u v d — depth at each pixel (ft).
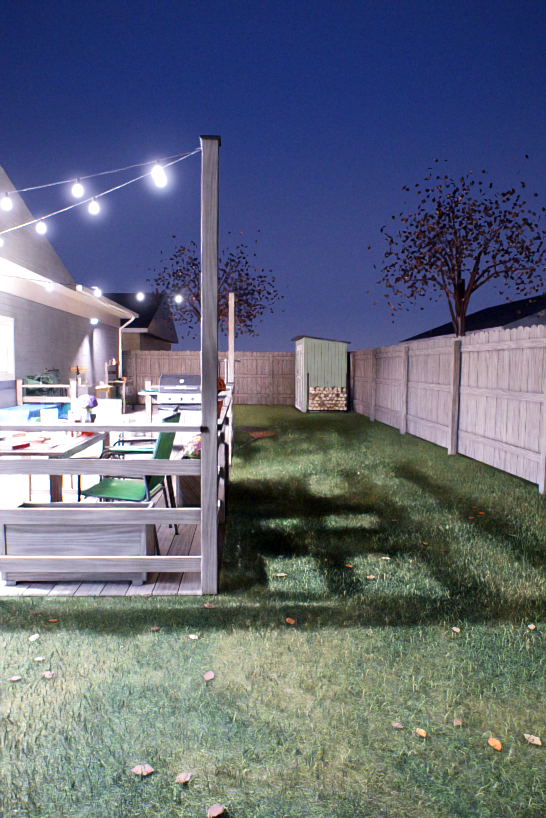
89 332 42.260
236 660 7.623
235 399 58.561
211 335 9.441
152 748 5.790
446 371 27.779
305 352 50.043
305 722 6.272
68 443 12.188
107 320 47.659
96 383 44.453
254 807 5.003
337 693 6.735
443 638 8.290
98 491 11.905
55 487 11.235
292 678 7.187
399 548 12.506
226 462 18.642
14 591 9.784
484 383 23.372
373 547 12.340
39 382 29.859
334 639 8.252
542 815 4.884
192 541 12.857
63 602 9.406
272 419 43.319
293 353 58.503
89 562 9.760
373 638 8.289
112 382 46.748
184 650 7.874
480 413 23.771
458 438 26.190
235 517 14.794
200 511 9.802
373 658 7.706
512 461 20.872
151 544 10.819
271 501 16.818
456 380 25.847
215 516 9.717
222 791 5.197
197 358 57.812
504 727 6.168
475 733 6.069
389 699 6.673
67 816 4.771
